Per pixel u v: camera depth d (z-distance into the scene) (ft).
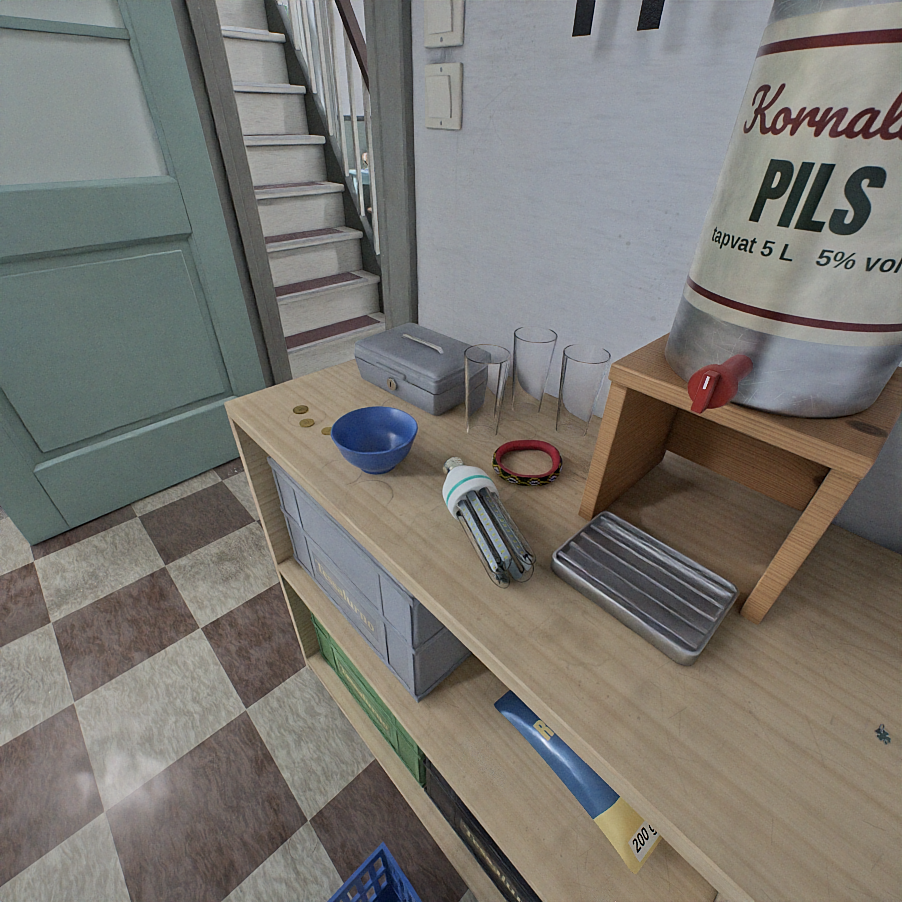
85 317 4.471
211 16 4.275
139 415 5.196
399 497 1.861
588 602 1.477
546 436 2.233
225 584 4.662
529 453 2.119
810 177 0.913
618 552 1.636
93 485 5.152
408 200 2.784
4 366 4.204
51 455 4.777
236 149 4.868
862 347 1.025
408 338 2.529
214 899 2.809
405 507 1.815
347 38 6.949
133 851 2.982
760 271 1.036
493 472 2.002
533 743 2.159
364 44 6.850
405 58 2.401
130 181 4.271
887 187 0.858
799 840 0.999
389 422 2.083
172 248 4.752
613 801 1.936
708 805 1.047
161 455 5.546
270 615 4.387
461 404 2.463
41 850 2.978
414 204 2.825
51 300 4.239
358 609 2.547
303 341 7.806
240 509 5.534
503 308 2.648
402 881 2.339
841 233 0.920
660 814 1.034
